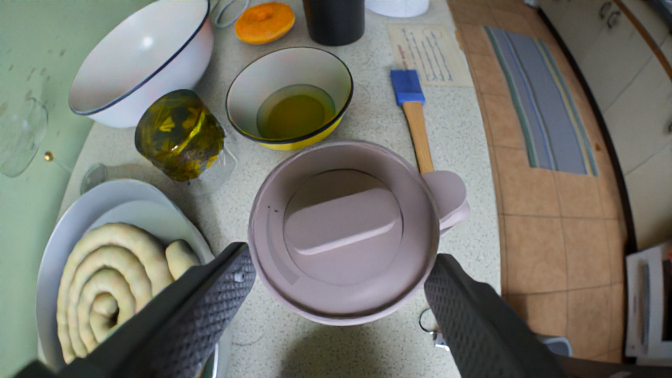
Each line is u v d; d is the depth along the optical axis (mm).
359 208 112
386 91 328
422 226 115
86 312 220
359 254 114
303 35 390
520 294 845
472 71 1274
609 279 773
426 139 285
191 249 257
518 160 1053
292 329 235
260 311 244
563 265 850
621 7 607
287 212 124
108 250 245
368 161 130
